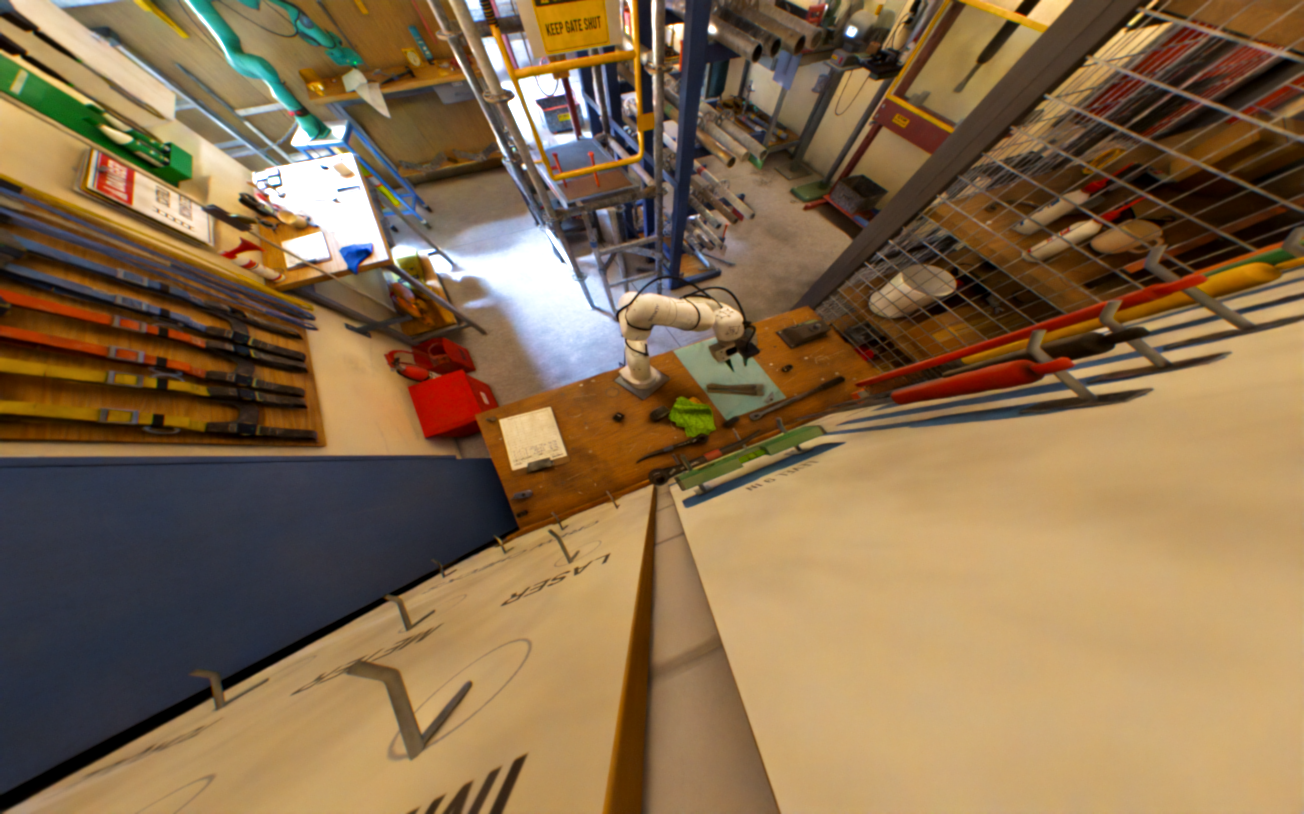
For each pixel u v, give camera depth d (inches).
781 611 3.75
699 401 37.92
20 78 35.39
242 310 43.42
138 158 42.59
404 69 84.12
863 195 100.51
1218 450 3.66
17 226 28.39
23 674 9.29
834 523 5.62
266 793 4.01
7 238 26.03
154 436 28.73
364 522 21.32
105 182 35.90
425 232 103.84
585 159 61.52
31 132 33.71
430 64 84.60
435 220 106.31
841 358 43.09
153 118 45.23
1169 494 3.27
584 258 98.78
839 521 5.62
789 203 109.81
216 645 12.78
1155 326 12.55
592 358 83.40
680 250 75.76
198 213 44.58
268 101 82.51
